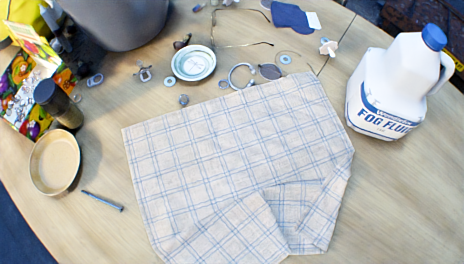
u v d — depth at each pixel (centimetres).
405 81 37.5
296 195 47.8
